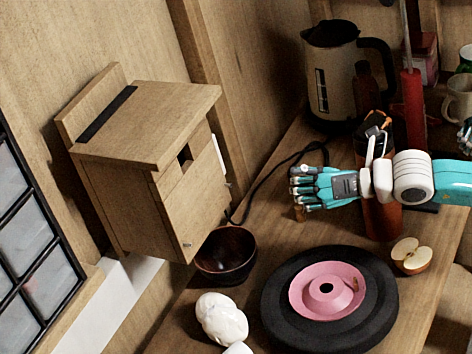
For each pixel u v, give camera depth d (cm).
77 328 107.4
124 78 107.2
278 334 114.4
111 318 115.0
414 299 118.6
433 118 154.1
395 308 114.6
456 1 160.7
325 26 150.1
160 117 98.8
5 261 70.5
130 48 116.6
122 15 113.5
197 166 104.9
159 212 100.5
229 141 142.2
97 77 103.4
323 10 175.6
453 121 149.5
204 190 107.6
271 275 124.9
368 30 178.1
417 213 134.3
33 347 75.2
